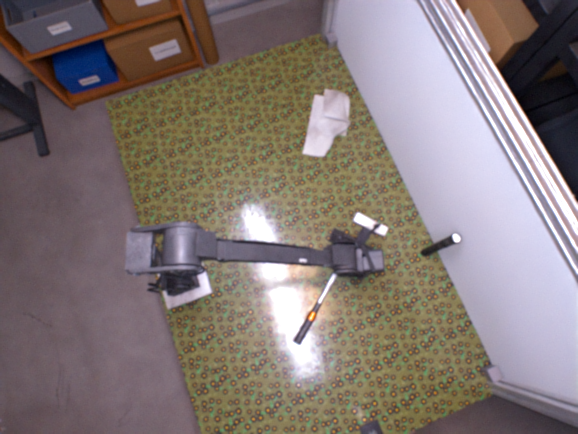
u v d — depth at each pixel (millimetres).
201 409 1065
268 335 1120
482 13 912
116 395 1739
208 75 1347
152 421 1713
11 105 1847
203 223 1206
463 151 871
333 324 1131
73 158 2042
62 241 1922
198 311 1135
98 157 2045
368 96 1281
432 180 1063
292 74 1354
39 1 1732
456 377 1097
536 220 722
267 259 723
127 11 1693
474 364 1107
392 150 1251
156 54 1984
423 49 878
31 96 2086
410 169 1173
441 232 1123
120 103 1313
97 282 1872
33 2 1725
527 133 655
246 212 1217
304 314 1137
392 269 1177
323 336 1122
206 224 1205
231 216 1213
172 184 1238
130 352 1789
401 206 1231
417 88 964
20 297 1847
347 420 1063
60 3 1720
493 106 670
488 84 680
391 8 945
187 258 609
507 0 879
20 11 1737
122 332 1812
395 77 1054
